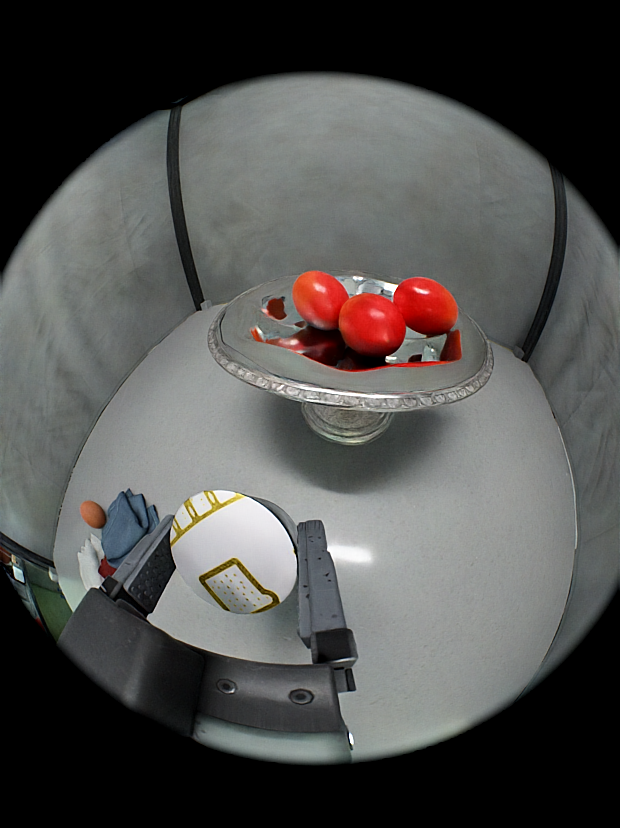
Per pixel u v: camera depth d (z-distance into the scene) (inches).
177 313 19.67
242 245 15.43
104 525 5.97
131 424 10.86
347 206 10.57
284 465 8.92
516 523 5.60
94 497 6.96
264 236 14.53
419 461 8.62
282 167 7.01
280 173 7.69
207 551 2.54
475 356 4.16
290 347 6.57
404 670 2.35
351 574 5.96
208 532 2.69
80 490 6.94
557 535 3.69
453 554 5.74
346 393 3.42
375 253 14.08
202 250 15.83
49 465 4.68
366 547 6.60
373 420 9.30
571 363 6.07
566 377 7.07
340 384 3.56
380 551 6.43
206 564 2.43
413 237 11.30
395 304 5.34
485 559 5.10
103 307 8.82
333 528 7.18
